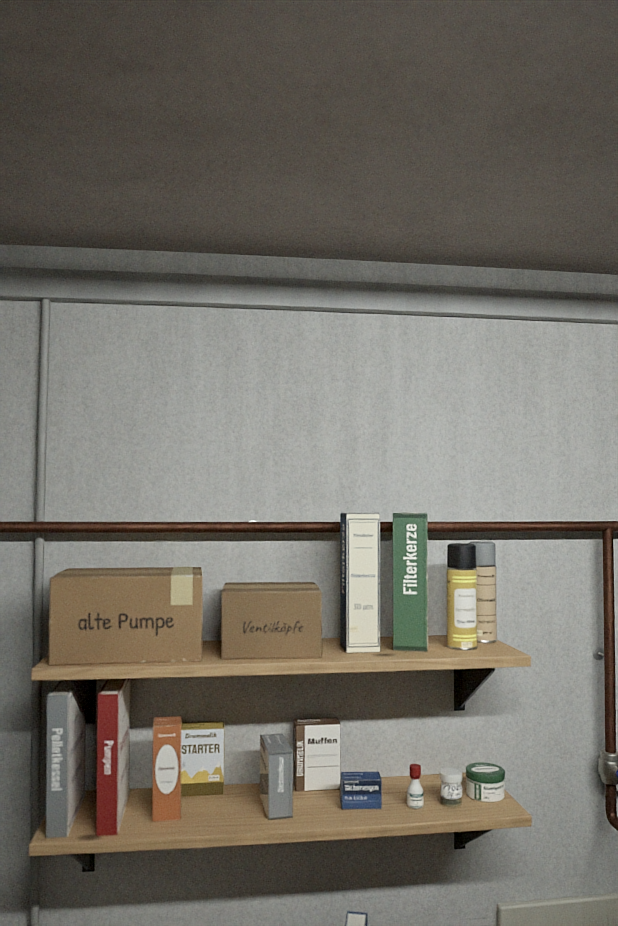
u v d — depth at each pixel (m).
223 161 1.059
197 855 1.383
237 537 1.430
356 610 1.300
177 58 0.808
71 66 0.822
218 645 1.357
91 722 1.367
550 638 1.505
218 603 1.417
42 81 0.851
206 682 1.405
